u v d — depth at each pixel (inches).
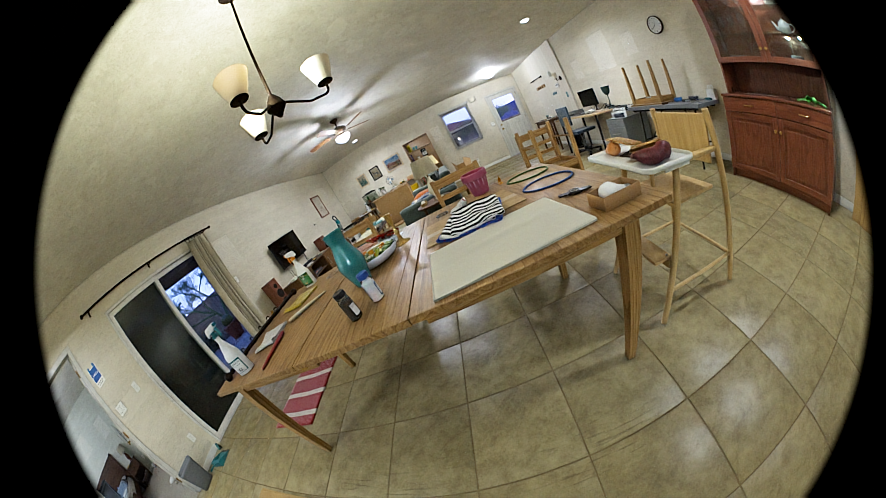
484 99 245.40
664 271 44.06
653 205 18.51
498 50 134.83
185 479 30.23
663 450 19.76
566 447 28.66
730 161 56.29
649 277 45.57
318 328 31.20
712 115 54.21
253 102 56.97
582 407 32.77
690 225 48.82
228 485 38.94
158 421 36.52
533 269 20.90
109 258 32.09
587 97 131.93
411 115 246.96
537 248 21.58
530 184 39.68
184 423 48.84
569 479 24.24
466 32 89.99
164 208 58.10
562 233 21.58
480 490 28.44
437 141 266.92
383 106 162.43
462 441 37.52
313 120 111.45
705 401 20.43
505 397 41.72
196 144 49.02
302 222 202.67
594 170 116.75
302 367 25.37
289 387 77.57
